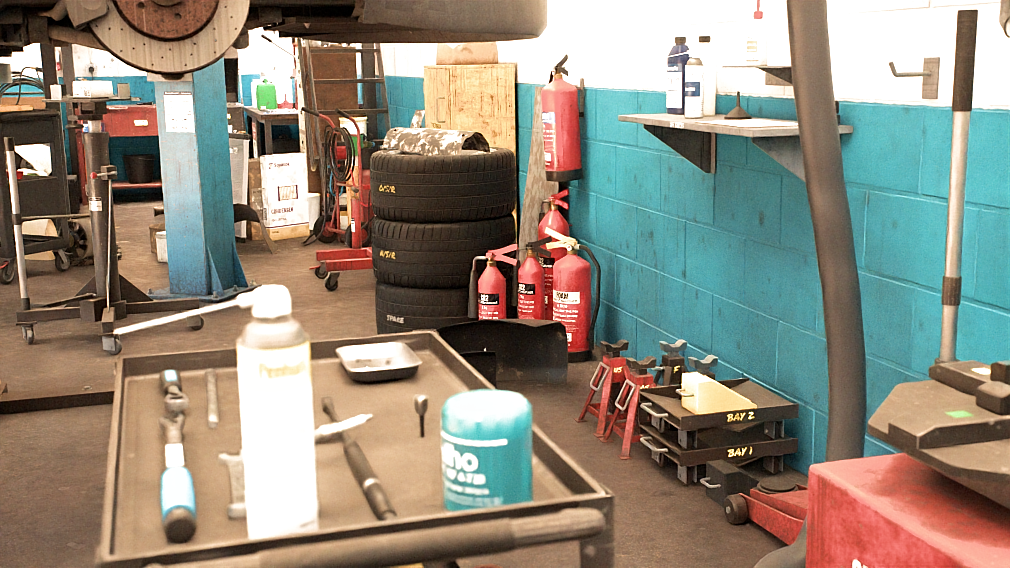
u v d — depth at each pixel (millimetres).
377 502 1221
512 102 6098
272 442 1102
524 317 5161
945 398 1915
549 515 1172
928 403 1889
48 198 7145
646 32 4503
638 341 4794
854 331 2680
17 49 3723
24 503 3505
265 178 8392
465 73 6001
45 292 6710
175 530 1163
